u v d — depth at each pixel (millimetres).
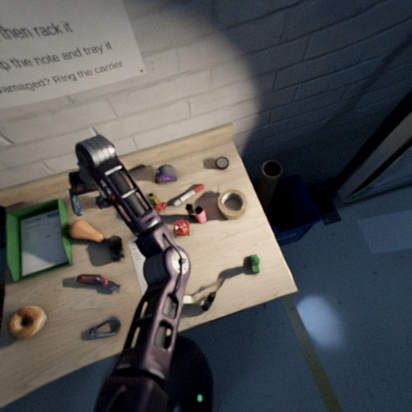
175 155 1074
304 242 1805
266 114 1052
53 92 707
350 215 1854
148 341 487
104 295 902
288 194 1743
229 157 1072
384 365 1533
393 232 1792
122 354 501
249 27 714
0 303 1045
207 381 1325
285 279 881
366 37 881
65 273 939
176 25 652
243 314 1663
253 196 1000
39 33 595
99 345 847
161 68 738
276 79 905
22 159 884
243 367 1560
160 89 797
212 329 1644
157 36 661
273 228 1851
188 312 863
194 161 1076
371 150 1250
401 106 1045
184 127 972
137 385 436
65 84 696
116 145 950
